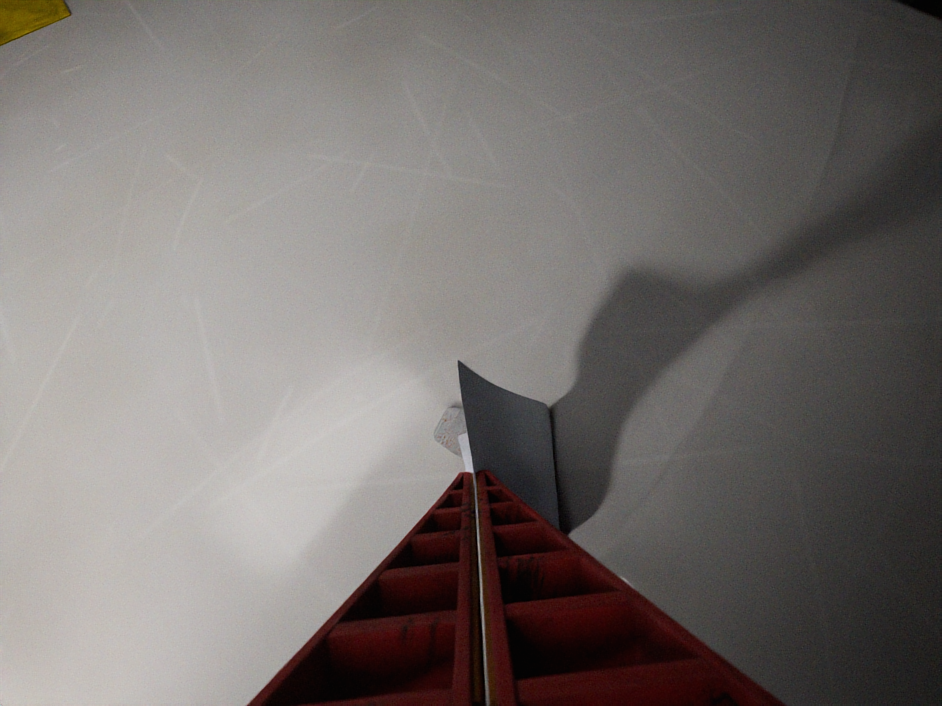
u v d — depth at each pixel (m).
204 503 0.180
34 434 0.192
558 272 0.212
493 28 0.271
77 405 0.196
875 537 0.168
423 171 0.235
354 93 0.256
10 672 0.162
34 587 0.171
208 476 0.184
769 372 0.192
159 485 0.183
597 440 0.184
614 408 0.189
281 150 0.243
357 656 0.051
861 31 0.261
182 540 0.176
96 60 0.272
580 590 0.065
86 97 0.262
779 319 0.200
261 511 0.179
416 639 0.051
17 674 0.162
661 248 0.214
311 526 0.176
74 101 0.261
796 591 0.163
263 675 0.159
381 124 0.247
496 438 0.150
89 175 0.241
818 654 0.156
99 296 0.215
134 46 0.276
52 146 0.249
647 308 0.204
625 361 0.196
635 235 0.217
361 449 0.186
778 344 0.196
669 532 0.171
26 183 0.241
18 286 0.218
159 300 0.213
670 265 0.211
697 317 0.202
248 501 0.180
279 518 0.177
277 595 0.168
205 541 0.175
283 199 0.232
